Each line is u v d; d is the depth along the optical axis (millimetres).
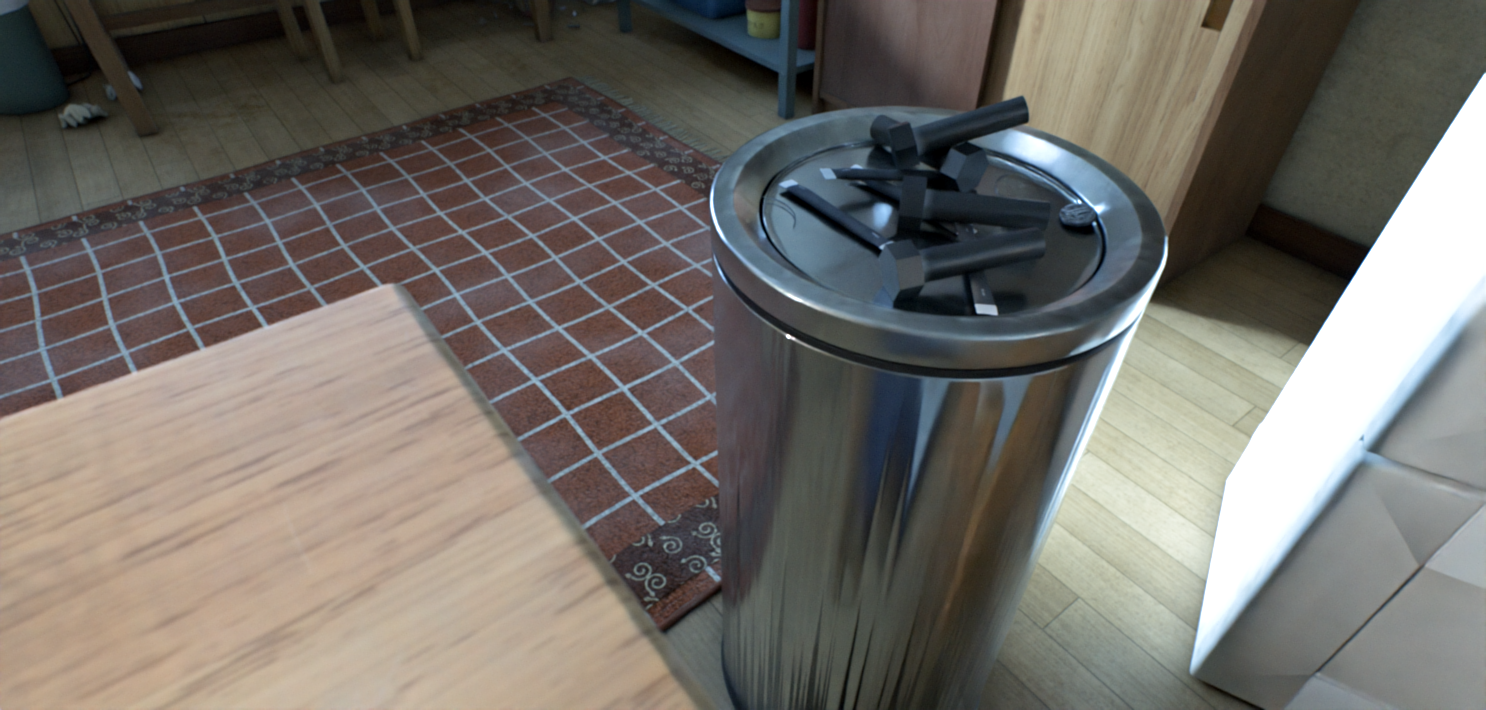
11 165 1834
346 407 165
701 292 1465
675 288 1474
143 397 166
